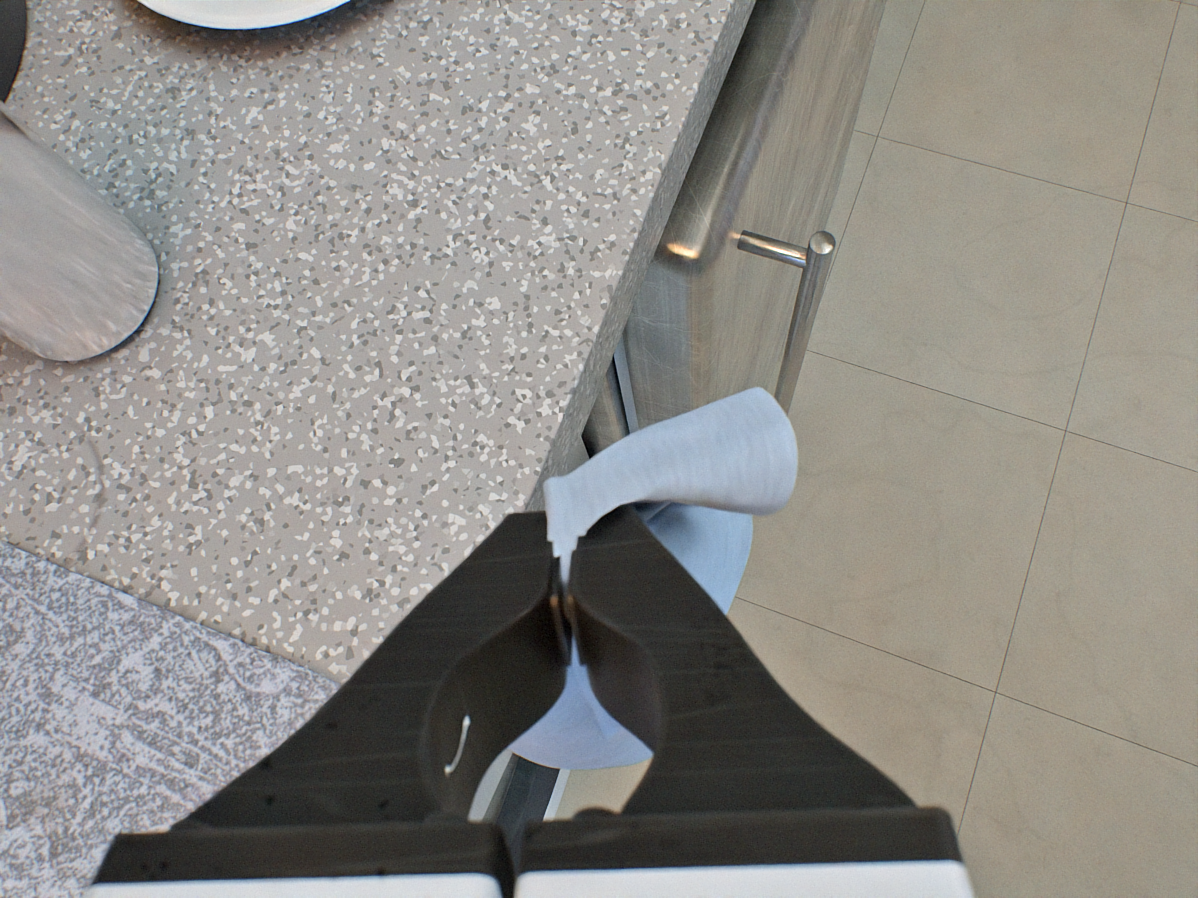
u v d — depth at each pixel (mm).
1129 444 1224
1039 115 1373
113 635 328
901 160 1371
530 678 149
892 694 1162
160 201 381
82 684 324
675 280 439
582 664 156
